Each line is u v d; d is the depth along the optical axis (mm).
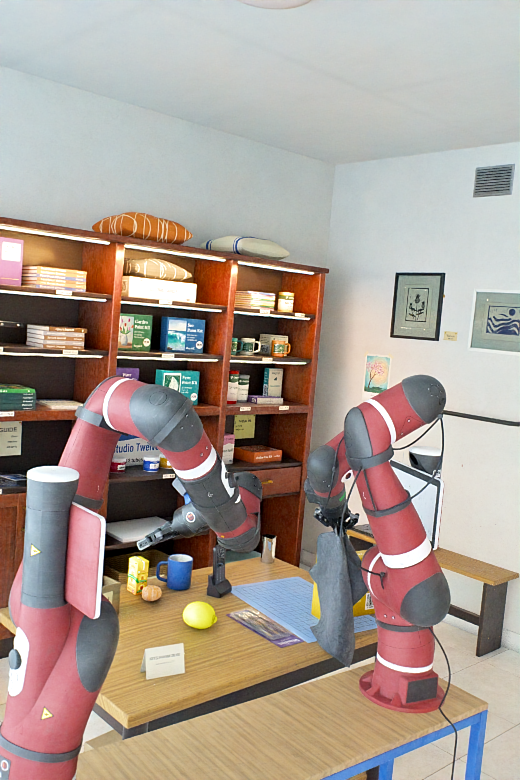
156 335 4207
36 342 3503
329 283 5061
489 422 4177
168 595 2380
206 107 3902
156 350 4100
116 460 3879
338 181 5006
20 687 1225
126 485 4193
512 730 3227
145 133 4041
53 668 1235
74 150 3783
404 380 1579
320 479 1904
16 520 3436
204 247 4303
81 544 1198
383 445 1517
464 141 4146
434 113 3669
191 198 4289
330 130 4153
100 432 1473
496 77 3092
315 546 5145
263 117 4002
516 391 4059
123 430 1445
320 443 5115
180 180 4225
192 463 1436
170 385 4017
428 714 1774
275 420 4830
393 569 1587
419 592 1582
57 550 1220
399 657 1806
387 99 3509
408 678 1793
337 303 5008
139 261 3754
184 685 1813
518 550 4046
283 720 1693
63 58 3313
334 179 5032
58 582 1228
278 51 3004
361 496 1575
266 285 4709
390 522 1546
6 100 3528
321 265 5053
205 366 4248
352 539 4582
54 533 1214
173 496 4420
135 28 2887
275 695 1803
